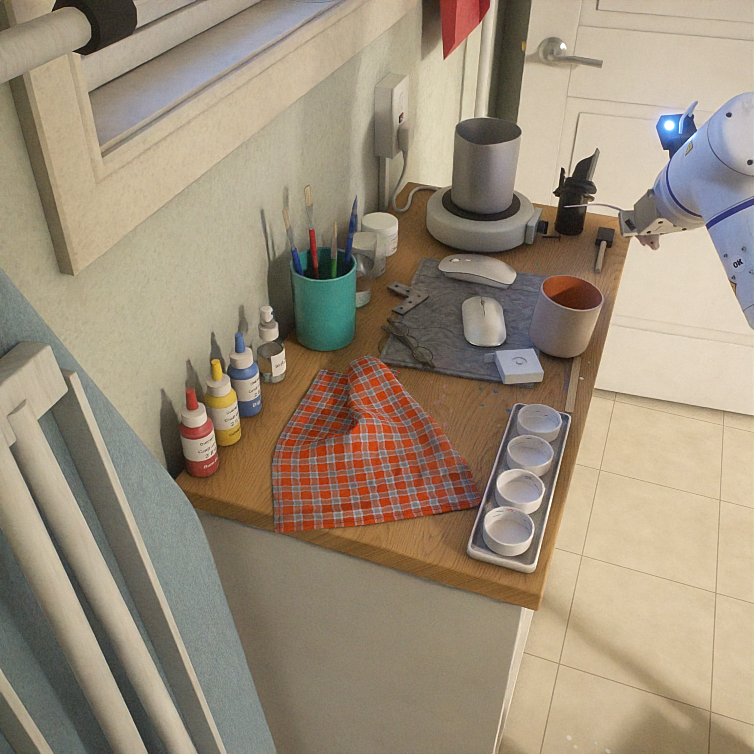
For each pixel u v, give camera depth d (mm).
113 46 772
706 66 1799
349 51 1068
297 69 941
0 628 566
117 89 766
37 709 612
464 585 788
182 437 836
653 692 1653
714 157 886
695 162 925
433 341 1052
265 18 962
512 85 2107
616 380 2365
